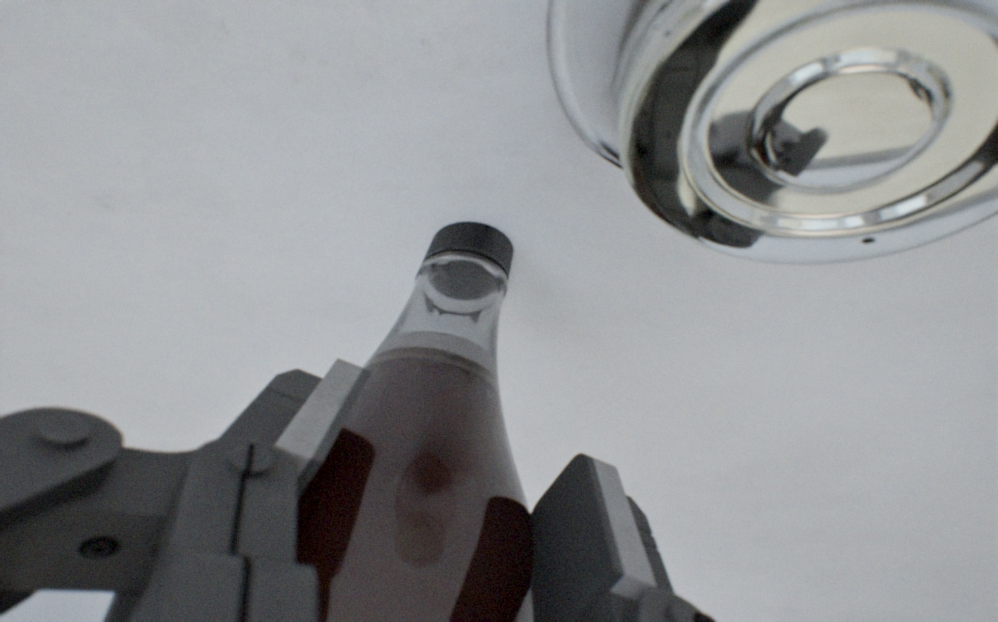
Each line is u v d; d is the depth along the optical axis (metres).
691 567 0.385
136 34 0.175
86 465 0.070
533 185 0.194
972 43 0.076
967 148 0.086
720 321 0.227
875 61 0.078
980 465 0.270
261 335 0.270
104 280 0.256
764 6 0.074
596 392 0.269
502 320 0.243
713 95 0.084
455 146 0.188
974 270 0.197
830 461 0.283
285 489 0.079
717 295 0.218
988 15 0.073
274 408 0.103
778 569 0.370
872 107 0.082
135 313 0.270
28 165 0.216
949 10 0.074
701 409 0.268
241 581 0.058
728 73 0.082
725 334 0.232
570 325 0.240
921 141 0.084
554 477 0.328
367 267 0.231
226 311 0.261
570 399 0.275
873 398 0.247
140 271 0.249
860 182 0.090
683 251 0.206
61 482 0.066
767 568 0.371
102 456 0.072
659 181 0.093
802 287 0.210
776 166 0.090
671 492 0.322
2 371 0.319
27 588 0.074
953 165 0.088
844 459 0.280
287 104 0.185
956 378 0.233
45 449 0.069
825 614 0.408
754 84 0.083
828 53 0.079
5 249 0.250
